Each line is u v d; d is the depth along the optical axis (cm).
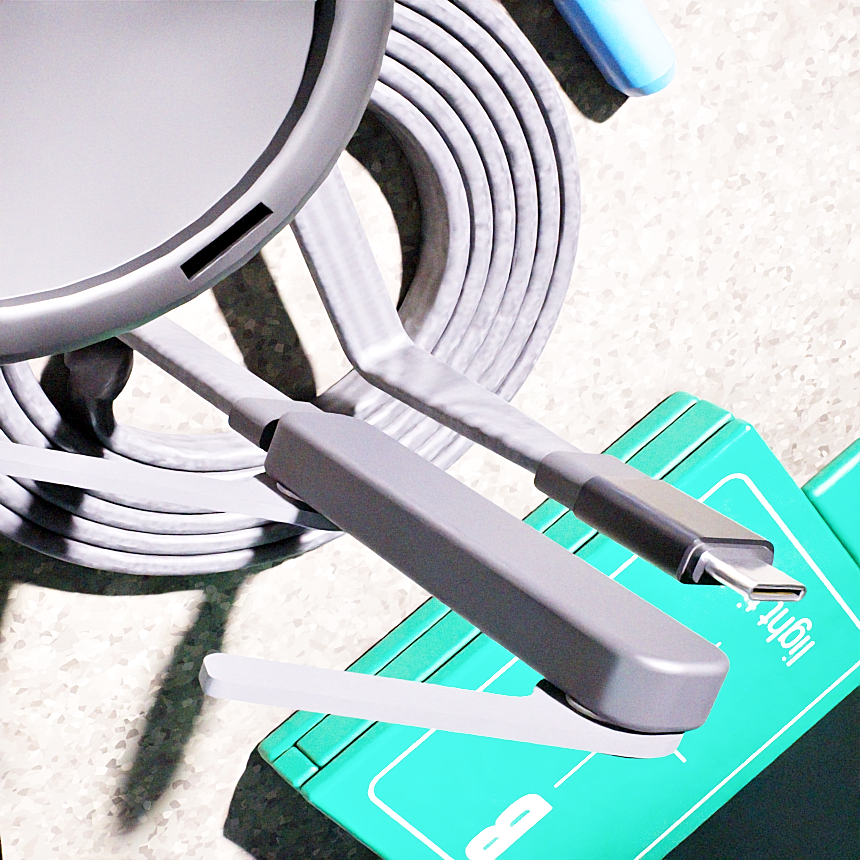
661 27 29.2
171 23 13.6
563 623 18.0
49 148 13.6
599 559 30.9
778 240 32.3
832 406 34.7
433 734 30.8
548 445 24.5
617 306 31.2
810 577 33.6
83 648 29.0
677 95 29.9
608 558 30.9
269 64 14.1
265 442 22.4
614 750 17.5
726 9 29.6
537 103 27.7
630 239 30.7
